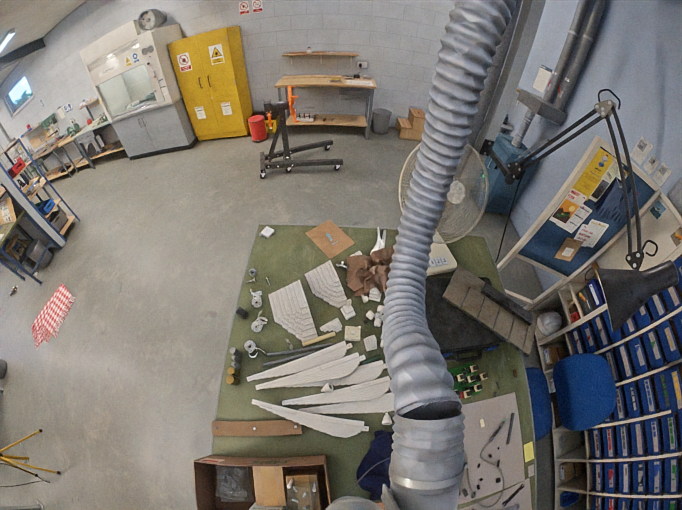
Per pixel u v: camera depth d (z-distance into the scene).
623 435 0.510
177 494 0.950
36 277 1.821
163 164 3.069
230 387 0.753
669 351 0.389
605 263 0.920
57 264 1.960
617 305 0.282
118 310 1.693
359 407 0.721
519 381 0.742
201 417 1.296
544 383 1.000
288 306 0.916
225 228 2.250
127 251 2.084
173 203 2.499
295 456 0.631
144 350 1.519
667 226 0.452
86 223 2.379
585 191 0.792
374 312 0.934
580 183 0.784
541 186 1.859
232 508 0.499
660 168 0.540
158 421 1.230
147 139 2.972
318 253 1.093
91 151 3.268
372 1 1.954
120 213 2.449
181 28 2.055
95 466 0.894
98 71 1.765
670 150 0.423
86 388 1.243
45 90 1.920
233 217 2.337
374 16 2.135
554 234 1.083
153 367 1.453
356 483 0.580
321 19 2.210
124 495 0.835
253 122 2.956
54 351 1.350
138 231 2.249
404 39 2.369
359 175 2.753
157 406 1.291
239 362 0.805
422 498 0.192
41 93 1.917
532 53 1.460
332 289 0.961
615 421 0.616
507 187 2.100
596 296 1.000
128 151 3.094
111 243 2.152
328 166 2.853
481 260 1.087
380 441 0.627
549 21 1.025
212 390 1.412
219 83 2.575
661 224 0.491
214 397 1.386
